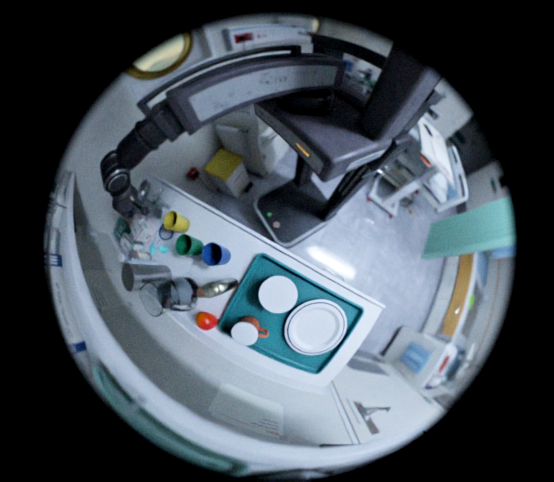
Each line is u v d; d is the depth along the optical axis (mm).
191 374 270
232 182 1160
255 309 500
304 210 1168
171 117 135
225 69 109
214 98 145
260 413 235
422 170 791
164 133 152
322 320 486
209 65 89
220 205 1444
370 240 1388
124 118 233
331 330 480
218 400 227
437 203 892
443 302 1030
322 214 1114
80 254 204
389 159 342
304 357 473
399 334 1142
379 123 204
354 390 468
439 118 671
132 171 501
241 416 200
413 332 964
